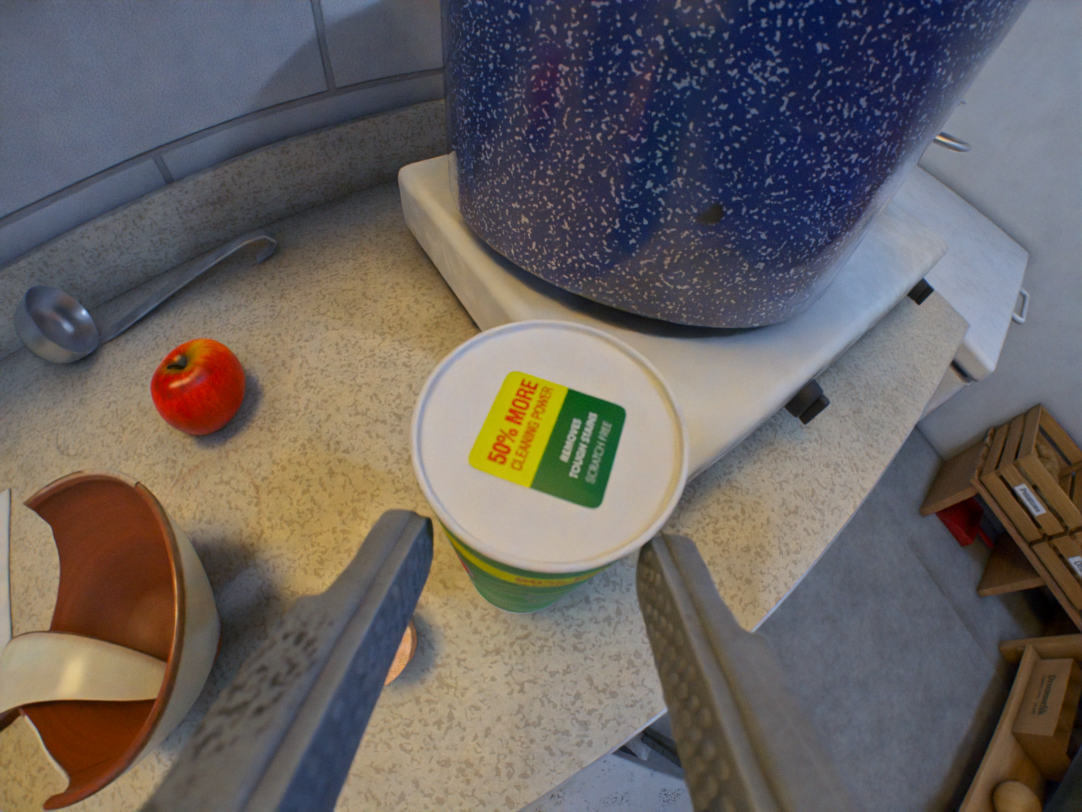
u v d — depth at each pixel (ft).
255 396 0.947
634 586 0.806
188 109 0.887
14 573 0.593
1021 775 2.085
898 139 0.402
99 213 0.910
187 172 1.029
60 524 0.486
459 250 0.914
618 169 0.517
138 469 0.796
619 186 0.538
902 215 1.390
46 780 0.409
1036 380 3.151
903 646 3.236
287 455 0.877
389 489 0.866
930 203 2.703
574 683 0.696
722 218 0.533
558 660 0.718
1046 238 2.593
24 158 0.658
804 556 0.859
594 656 0.726
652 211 0.554
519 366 0.347
